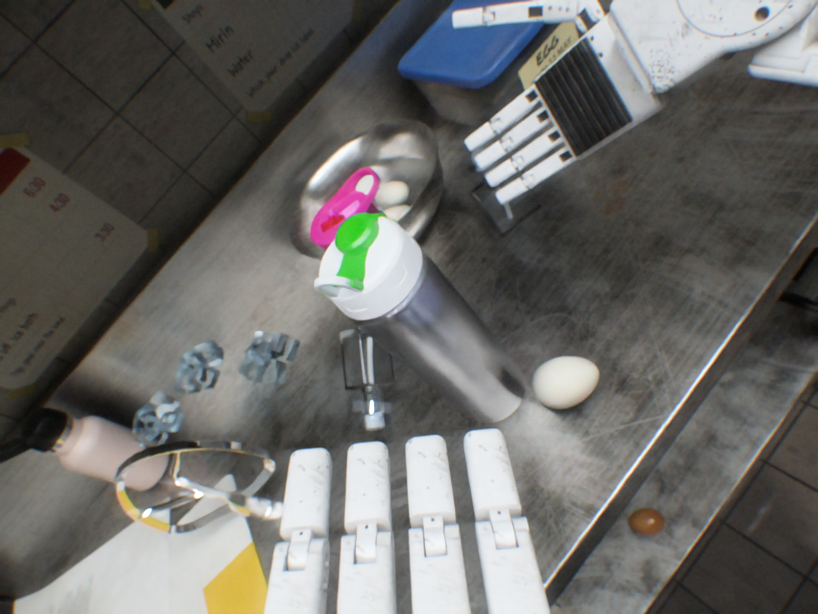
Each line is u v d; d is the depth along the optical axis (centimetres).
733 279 42.2
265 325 74.5
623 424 40.9
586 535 38.4
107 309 68.0
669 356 41.7
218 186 70.2
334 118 73.0
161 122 62.9
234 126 68.2
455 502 45.1
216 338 76.0
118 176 62.5
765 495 97.9
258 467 60.3
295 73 70.0
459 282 58.4
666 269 45.8
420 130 65.0
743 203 45.1
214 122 66.5
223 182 70.3
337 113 72.9
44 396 66.5
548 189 58.5
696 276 44.0
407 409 53.1
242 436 64.6
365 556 14.4
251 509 53.8
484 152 48.3
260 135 70.7
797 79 27.9
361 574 13.7
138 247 67.1
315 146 73.0
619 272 48.2
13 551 70.4
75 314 65.8
